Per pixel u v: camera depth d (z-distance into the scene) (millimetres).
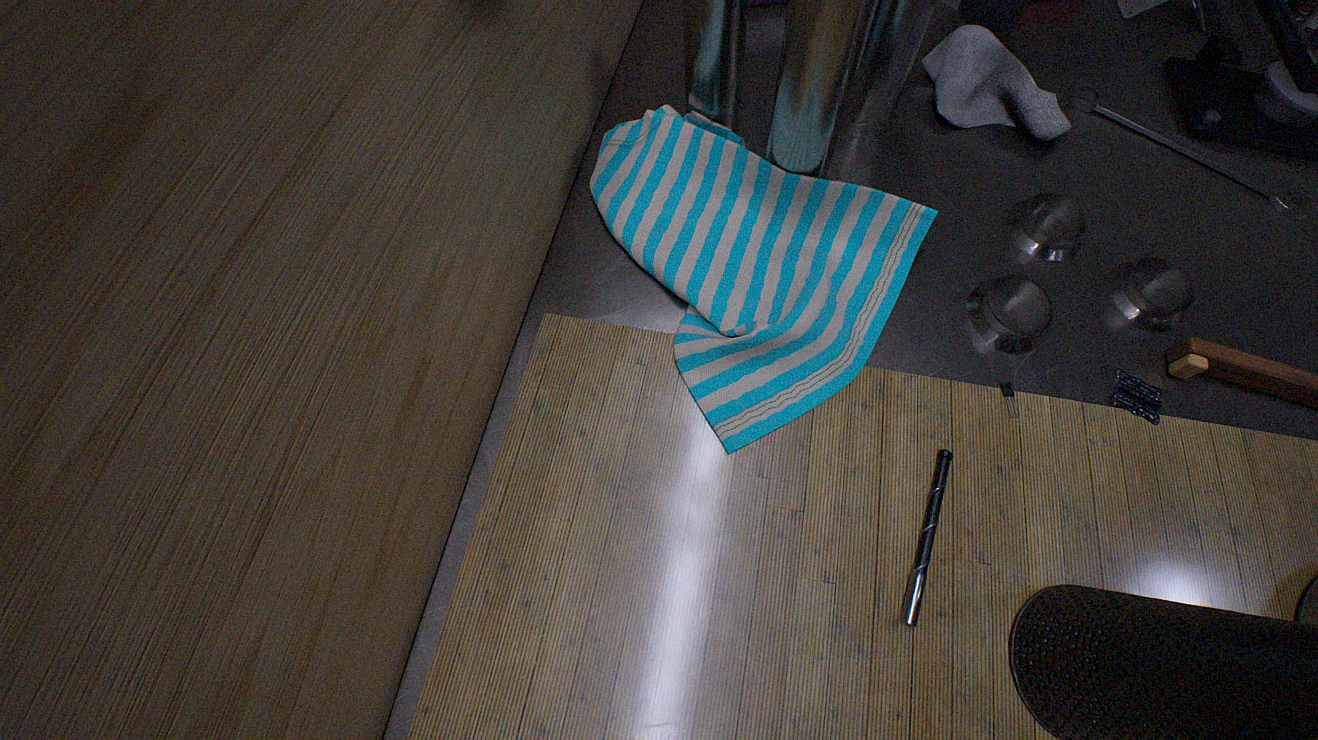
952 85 490
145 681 152
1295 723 163
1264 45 575
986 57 485
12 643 117
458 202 298
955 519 346
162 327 147
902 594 327
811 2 288
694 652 314
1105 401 384
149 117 134
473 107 296
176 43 137
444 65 263
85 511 132
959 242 448
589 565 336
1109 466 360
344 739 258
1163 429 371
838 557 337
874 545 340
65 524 127
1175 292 418
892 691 303
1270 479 352
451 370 320
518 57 337
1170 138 494
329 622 238
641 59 555
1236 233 452
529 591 329
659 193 451
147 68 131
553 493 356
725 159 432
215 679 179
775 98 367
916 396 385
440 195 280
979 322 407
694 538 343
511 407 387
